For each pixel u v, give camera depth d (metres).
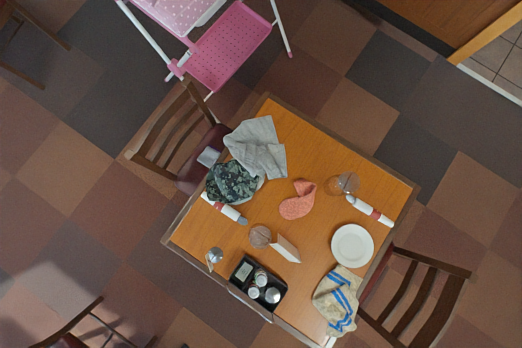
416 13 1.775
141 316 1.608
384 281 1.663
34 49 1.872
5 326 1.587
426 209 1.738
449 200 1.750
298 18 1.945
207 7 0.882
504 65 1.913
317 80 1.870
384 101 1.853
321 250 0.959
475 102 1.863
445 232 1.717
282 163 1.006
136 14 1.929
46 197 1.711
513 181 1.777
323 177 1.001
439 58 1.912
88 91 1.829
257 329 1.607
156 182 1.738
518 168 1.792
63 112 1.803
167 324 1.603
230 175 0.950
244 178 0.956
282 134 1.025
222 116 1.817
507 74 1.902
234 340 1.595
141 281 1.640
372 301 1.643
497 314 1.643
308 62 1.890
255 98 1.841
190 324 1.605
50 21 1.909
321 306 0.900
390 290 1.655
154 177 1.743
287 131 1.027
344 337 1.608
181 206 1.716
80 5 1.933
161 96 1.832
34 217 1.690
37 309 1.605
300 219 0.975
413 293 1.654
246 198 0.949
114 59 1.871
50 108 1.806
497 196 1.760
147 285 1.636
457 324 1.630
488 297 1.658
